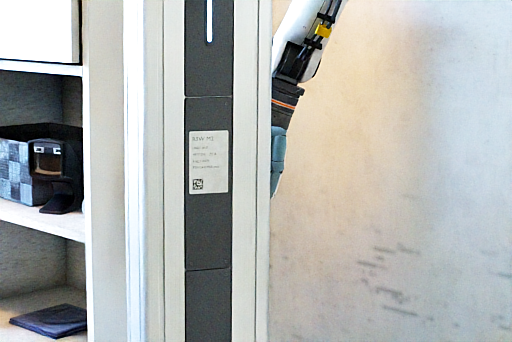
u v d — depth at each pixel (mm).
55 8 1747
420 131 1801
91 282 1799
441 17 1743
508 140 1682
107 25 1751
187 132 1204
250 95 1223
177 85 1191
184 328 1244
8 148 2092
